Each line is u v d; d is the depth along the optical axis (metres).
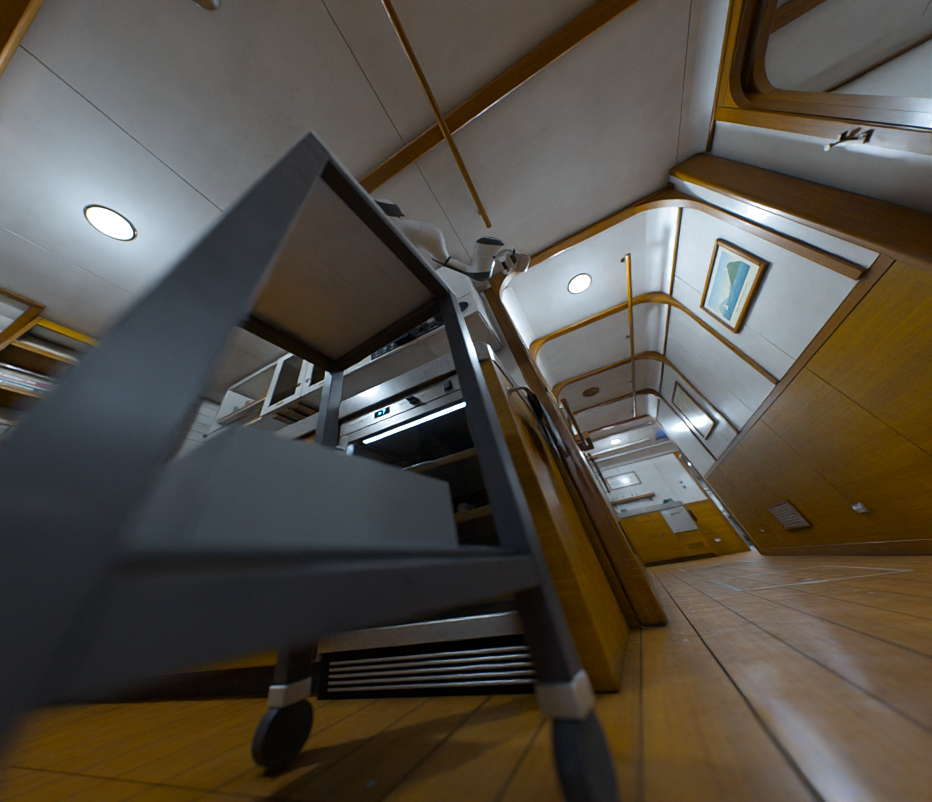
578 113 1.237
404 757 0.344
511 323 1.540
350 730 0.441
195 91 1.042
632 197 1.556
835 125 0.917
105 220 1.293
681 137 1.359
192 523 0.153
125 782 0.394
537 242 1.694
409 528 0.279
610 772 0.236
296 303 0.678
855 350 1.067
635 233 1.731
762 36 1.052
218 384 2.327
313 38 0.980
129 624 0.080
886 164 0.864
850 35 1.151
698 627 0.691
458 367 0.531
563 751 0.224
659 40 1.092
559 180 1.440
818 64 1.210
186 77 1.013
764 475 2.081
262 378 2.339
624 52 1.106
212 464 0.178
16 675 0.064
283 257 0.586
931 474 1.037
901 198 0.870
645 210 1.577
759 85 1.133
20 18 0.858
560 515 0.666
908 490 1.145
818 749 0.252
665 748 0.285
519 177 1.405
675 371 2.567
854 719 0.282
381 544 0.243
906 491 1.155
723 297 1.554
